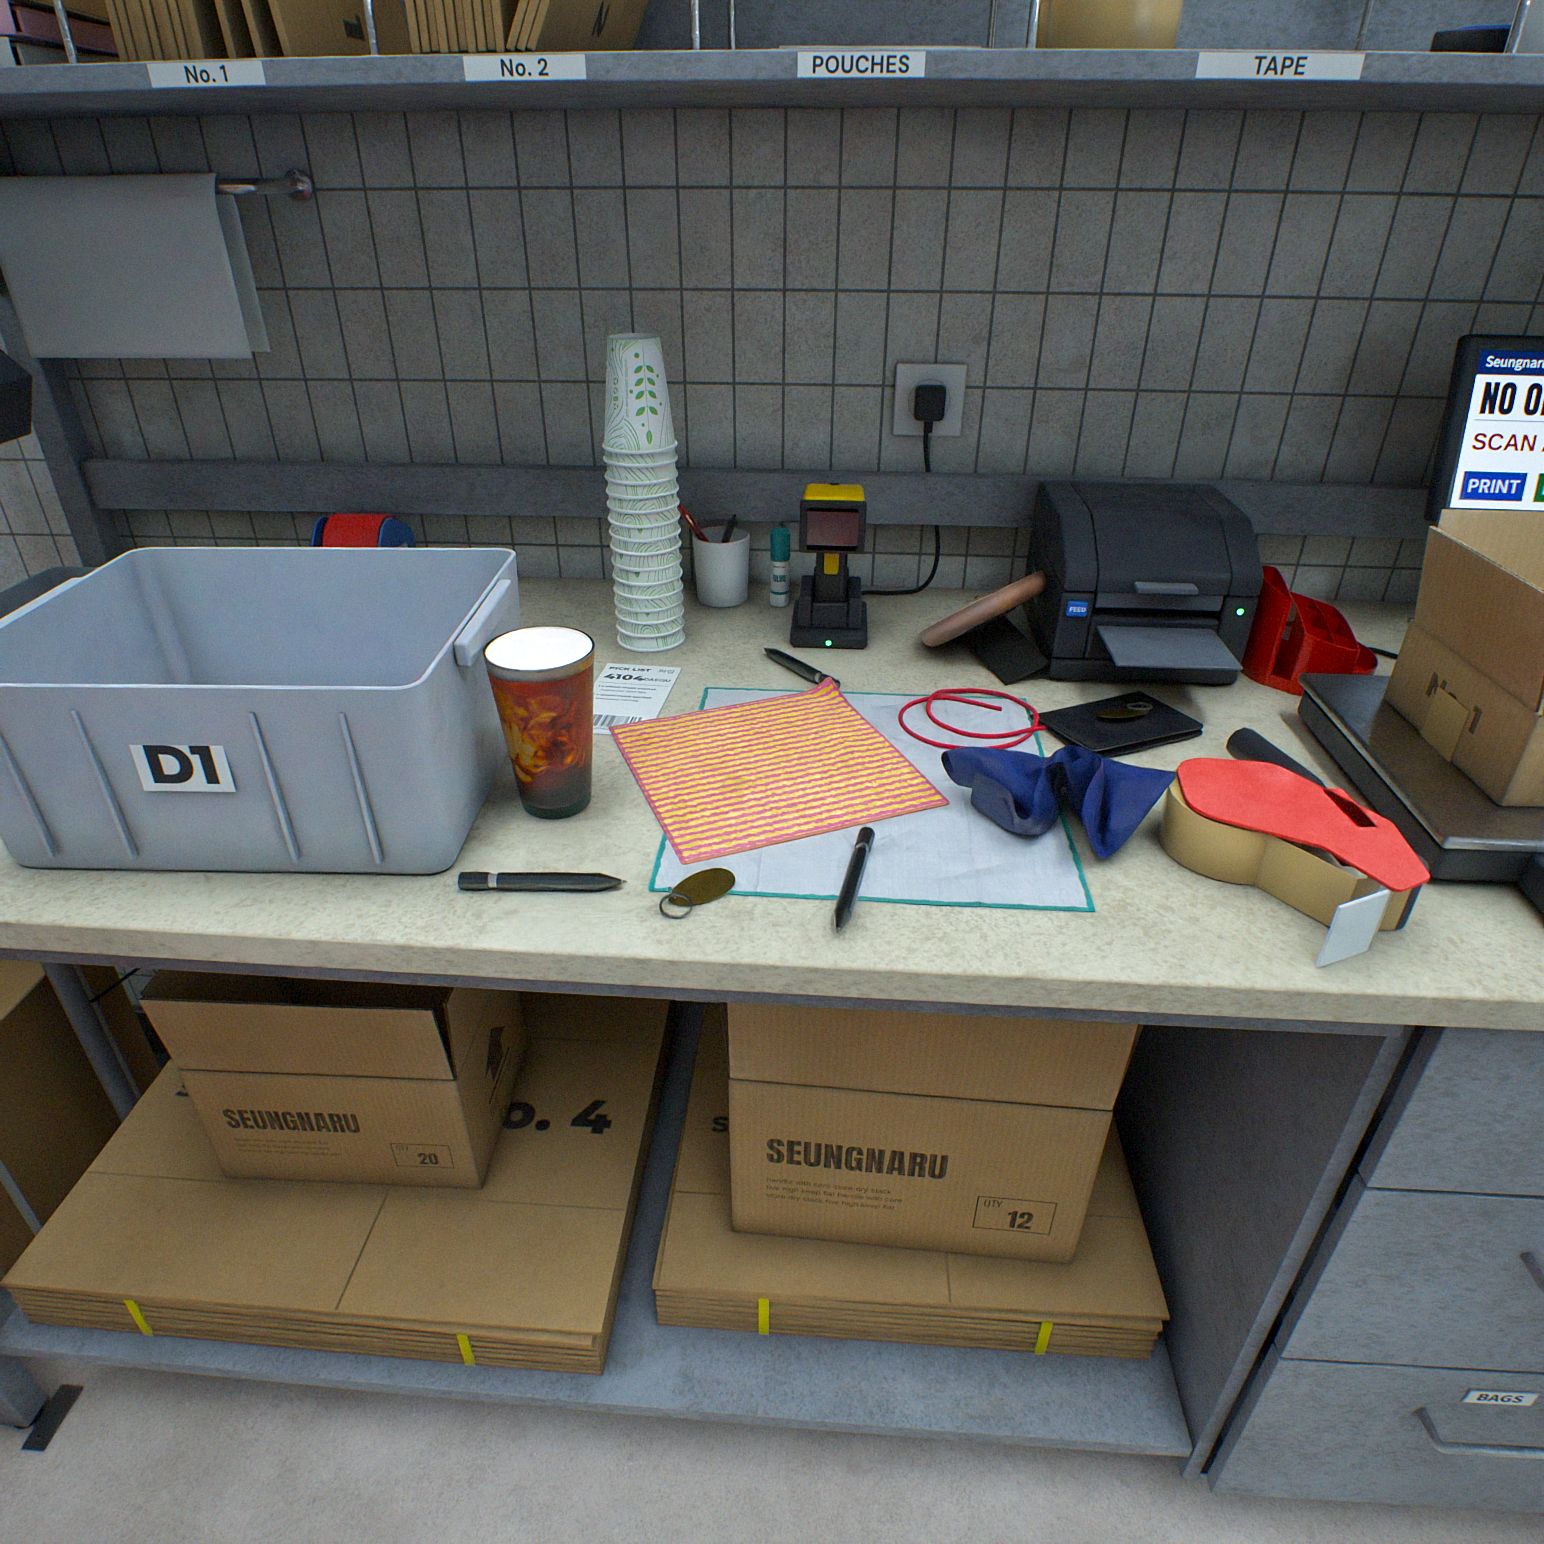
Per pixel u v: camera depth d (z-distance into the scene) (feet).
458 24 2.478
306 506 4.198
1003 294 3.736
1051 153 3.491
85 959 2.616
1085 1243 3.942
